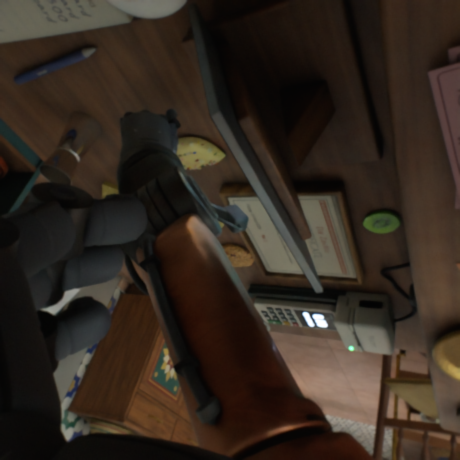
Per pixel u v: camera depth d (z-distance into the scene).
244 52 0.446
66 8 0.471
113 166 0.696
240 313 0.262
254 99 0.474
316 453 0.208
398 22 0.264
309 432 0.220
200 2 0.436
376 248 0.684
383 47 0.280
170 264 0.294
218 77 0.365
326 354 3.269
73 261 0.103
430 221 0.394
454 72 0.271
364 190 0.585
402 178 0.361
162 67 0.511
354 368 3.335
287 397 0.225
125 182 0.405
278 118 0.502
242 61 0.455
